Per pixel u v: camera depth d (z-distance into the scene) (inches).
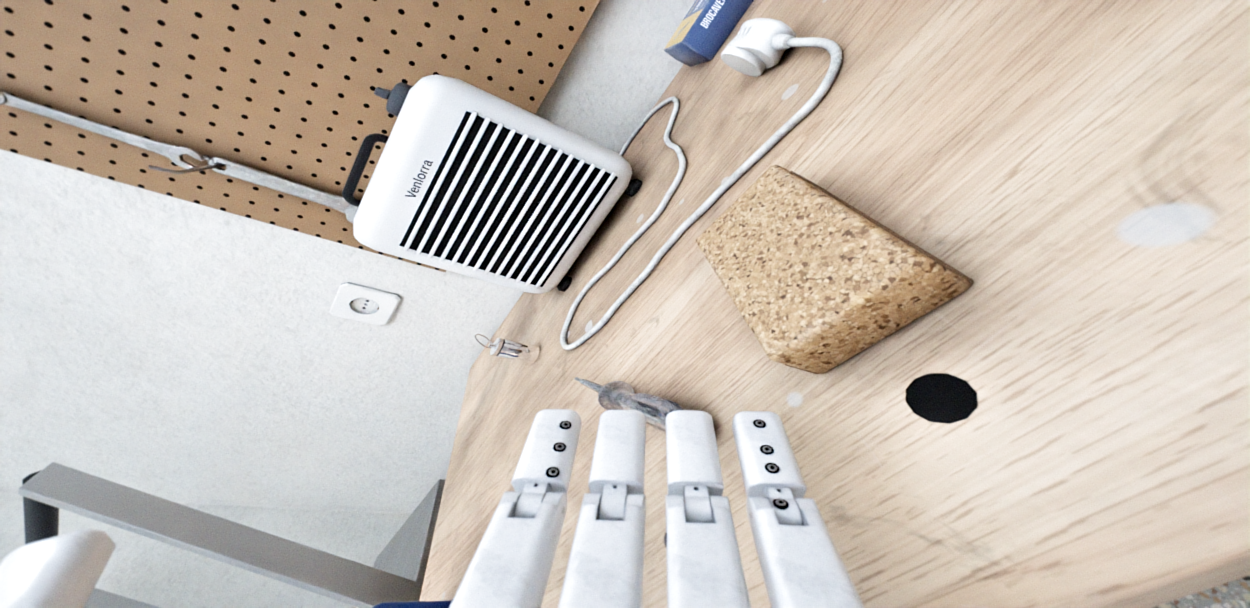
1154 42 4.68
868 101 8.13
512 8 17.74
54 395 26.64
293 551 21.72
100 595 26.71
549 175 15.55
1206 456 3.19
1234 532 2.95
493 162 14.80
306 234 23.02
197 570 31.99
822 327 5.29
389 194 14.85
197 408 29.33
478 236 16.31
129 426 29.28
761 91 12.09
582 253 19.77
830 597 3.04
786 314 5.82
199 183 19.81
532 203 16.02
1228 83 4.03
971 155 5.87
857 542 4.86
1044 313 4.39
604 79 20.78
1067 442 3.83
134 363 26.20
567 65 20.12
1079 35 5.39
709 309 9.34
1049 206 4.80
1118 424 3.62
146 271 22.76
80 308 23.41
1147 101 4.49
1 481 30.39
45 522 21.79
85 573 3.37
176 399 28.52
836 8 10.73
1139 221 4.11
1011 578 3.73
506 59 18.85
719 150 12.61
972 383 4.64
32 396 26.41
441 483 29.38
